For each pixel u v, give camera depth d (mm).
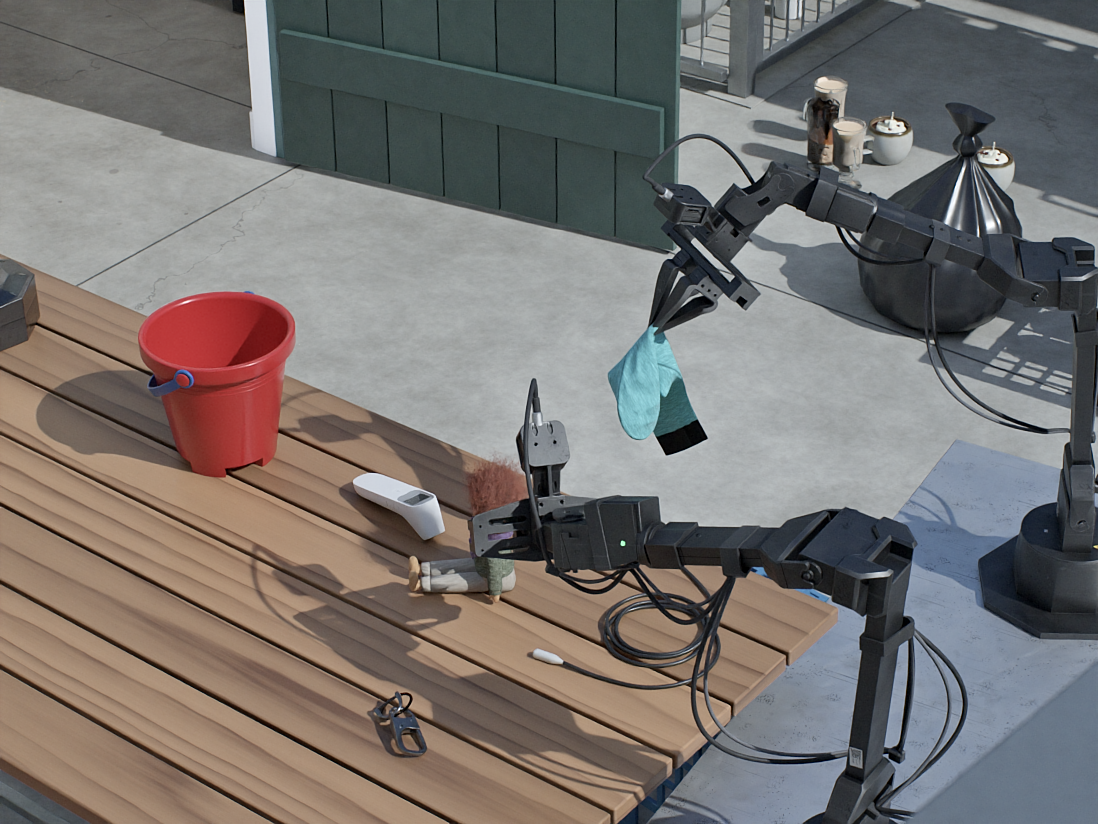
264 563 2836
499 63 4975
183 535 2872
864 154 5391
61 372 3187
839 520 2249
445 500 2928
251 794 2483
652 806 3447
